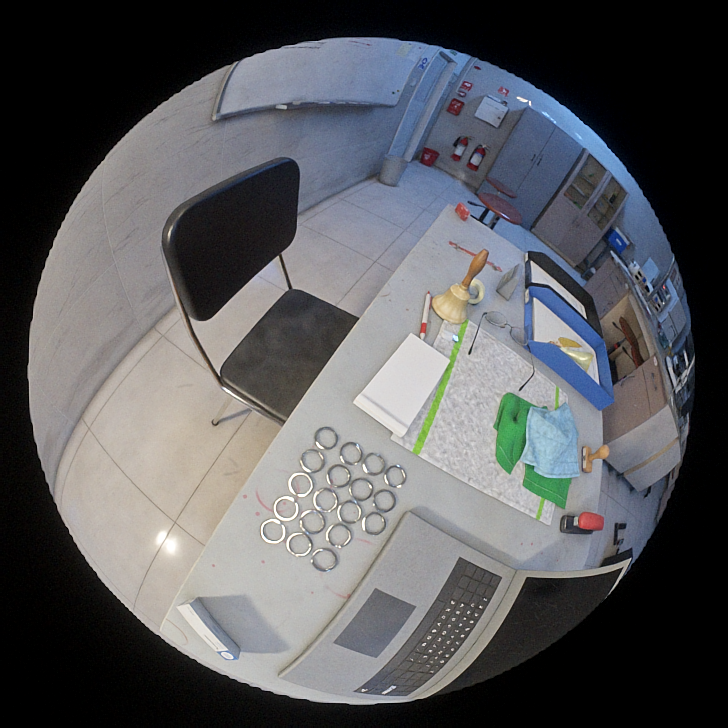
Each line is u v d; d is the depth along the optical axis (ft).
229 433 3.460
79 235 1.493
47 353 1.639
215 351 3.950
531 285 2.453
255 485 1.076
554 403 1.800
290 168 1.751
